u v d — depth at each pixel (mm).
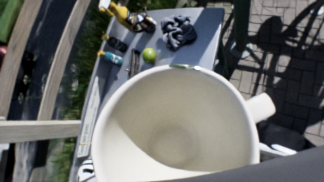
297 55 988
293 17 1035
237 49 1203
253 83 1136
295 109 941
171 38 525
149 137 142
